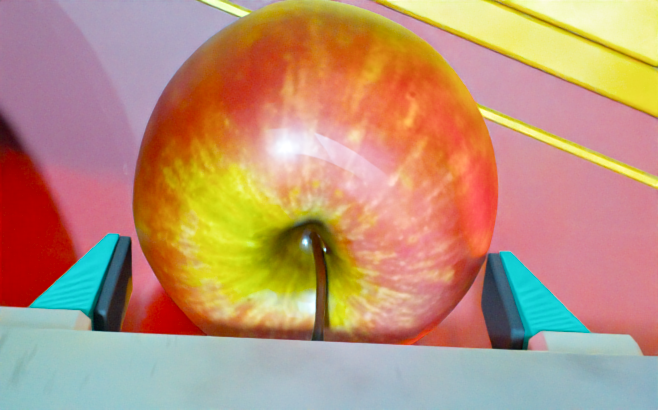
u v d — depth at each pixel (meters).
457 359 0.132
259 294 0.167
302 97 0.155
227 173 0.157
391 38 0.166
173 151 0.163
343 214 0.158
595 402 0.125
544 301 0.166
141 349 0.131
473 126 0.167
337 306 0.168
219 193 0.158
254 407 0.121
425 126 0.158
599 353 0.148
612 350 0.149
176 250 0.165
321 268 0.164
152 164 0.167
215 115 0.158
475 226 0.165
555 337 0.152
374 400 0.124
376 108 0.156
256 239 0.162
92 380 0.125
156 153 0.167
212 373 0.127
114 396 0.122
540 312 0.163
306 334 0.169
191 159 0.160
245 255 0.163
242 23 0.169
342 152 0.154
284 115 0.154
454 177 0.160
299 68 0.157
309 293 0.168
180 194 0.161
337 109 0.155
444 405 0.123
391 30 0.168
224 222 0.159
